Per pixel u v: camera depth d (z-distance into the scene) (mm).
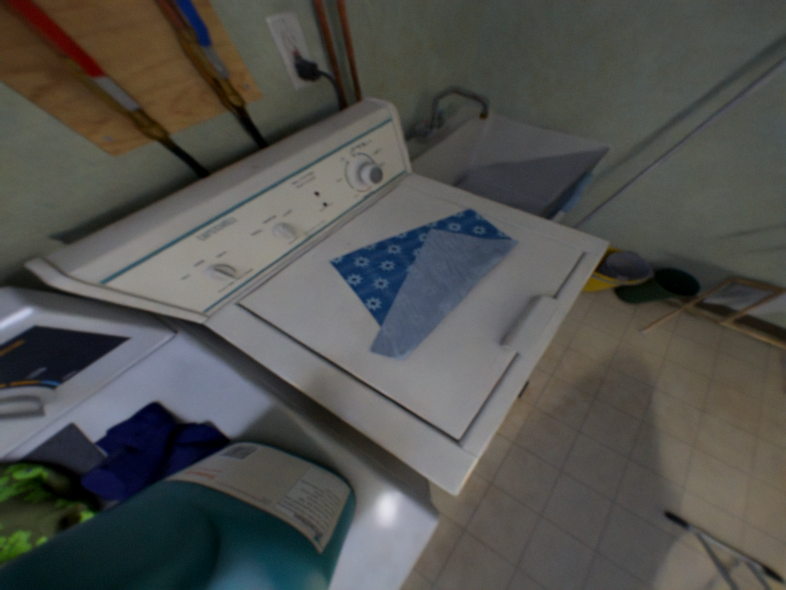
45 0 242
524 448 1038
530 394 1144
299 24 421
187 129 402
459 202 567
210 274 377
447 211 547
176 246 333
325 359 391
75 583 132
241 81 400
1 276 354
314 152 410
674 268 1223
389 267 469
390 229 520
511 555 877
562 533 905
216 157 461
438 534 904
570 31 695
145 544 160
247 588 177
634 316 1341
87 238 304
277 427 340
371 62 572
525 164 988
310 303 432
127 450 303
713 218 937
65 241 381
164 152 399
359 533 285
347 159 461
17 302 271
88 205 373
